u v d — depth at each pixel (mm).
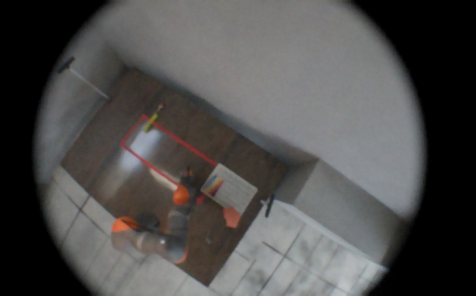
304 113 986
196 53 1104
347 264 2134
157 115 1605
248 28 689
